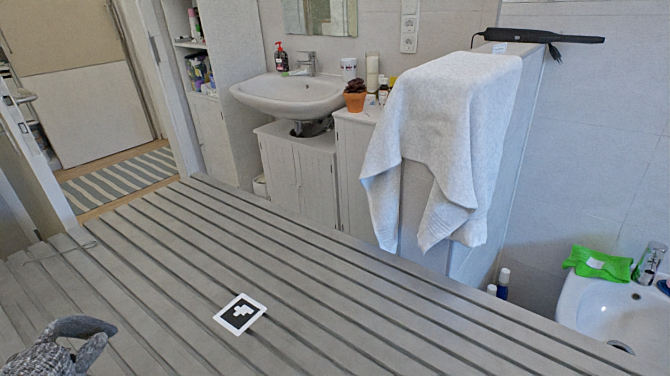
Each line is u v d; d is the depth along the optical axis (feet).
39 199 3.939
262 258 2.613
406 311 2.123
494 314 2.071
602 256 3.792
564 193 3.911
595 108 3.408
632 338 3.453
